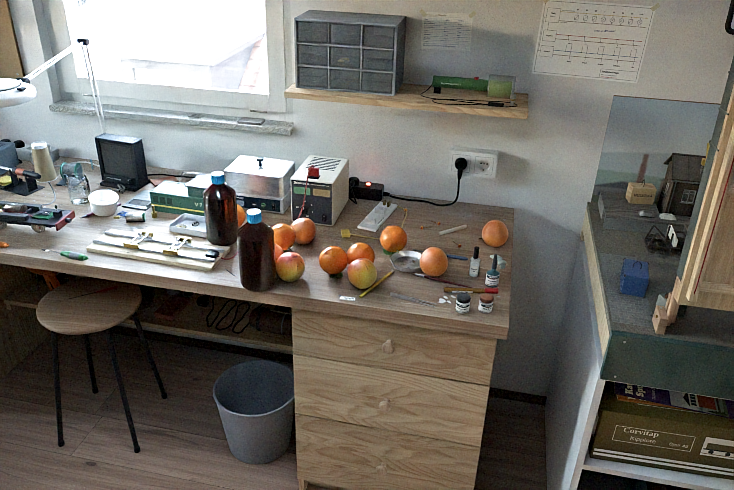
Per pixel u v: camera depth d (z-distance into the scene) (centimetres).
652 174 197.4
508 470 219.0
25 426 231.4
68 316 201.9
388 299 164.1
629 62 184.5
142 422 234.4
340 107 210.0
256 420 205.5
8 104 170.5
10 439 225.9
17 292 252.1
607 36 182.6
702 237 132.1
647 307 154.5
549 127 198.2
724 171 124.7
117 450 222.7
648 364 146.6
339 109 210.4
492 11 186.3
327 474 199.2
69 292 213.6
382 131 210.7
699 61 180.5
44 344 272.0
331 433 190.5
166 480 212.0
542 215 212.1
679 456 164.4
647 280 155.9
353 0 193.4
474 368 168.0
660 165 195.7
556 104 194.5
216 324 235.9
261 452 215.3
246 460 218.2
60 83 234.0
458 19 189.3
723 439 159.4
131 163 214.5
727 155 124.0
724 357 141.6
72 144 239.8
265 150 223.3
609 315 151.4
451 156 205.2
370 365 175.2
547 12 183.1
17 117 239.6
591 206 203.3
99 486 209.3
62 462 217.5
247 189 202.1
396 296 164.8
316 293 165.7
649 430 162.3
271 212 204.3
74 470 214.7
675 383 147.4
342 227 197.8
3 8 218.5
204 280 169.9
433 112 204.0
